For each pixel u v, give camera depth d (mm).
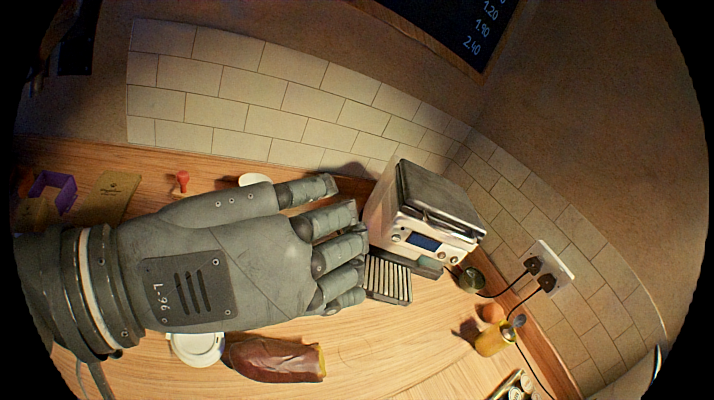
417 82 589
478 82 625
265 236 96
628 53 275
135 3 225
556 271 440
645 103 263
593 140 413
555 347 406
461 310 525
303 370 253
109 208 301
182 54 341
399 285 491
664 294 172
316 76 485
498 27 523
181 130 437
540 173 549
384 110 606
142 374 164
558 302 440
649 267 241
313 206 636
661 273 201
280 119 521
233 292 85
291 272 100
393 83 569
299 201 119
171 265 72
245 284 88
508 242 610
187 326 76
